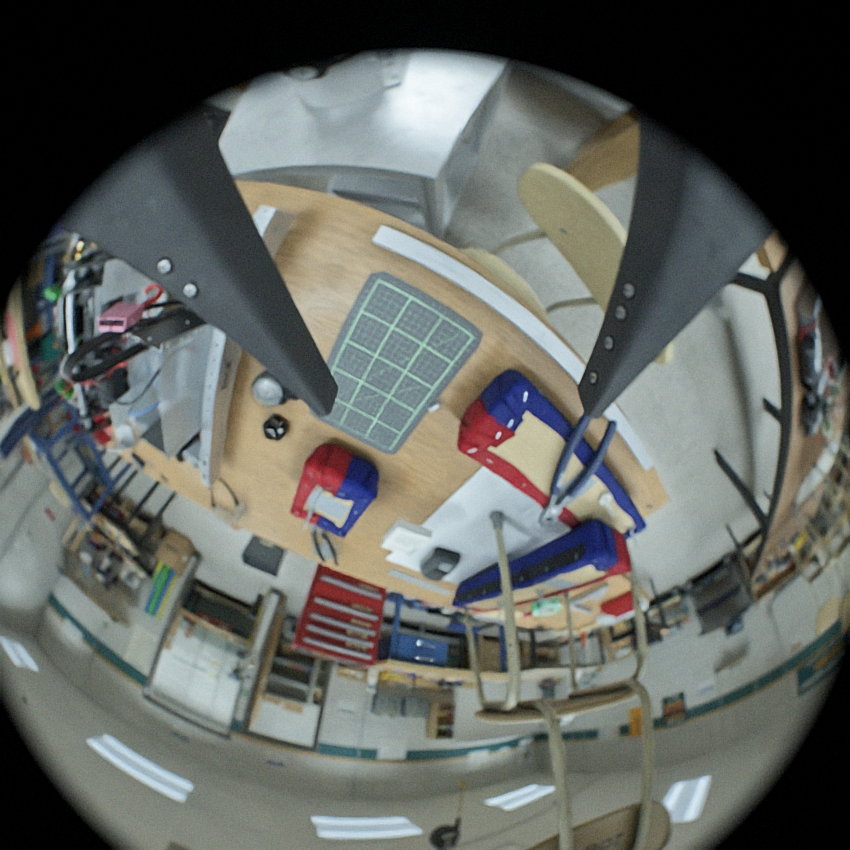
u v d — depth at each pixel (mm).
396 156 121
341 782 1961
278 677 3554
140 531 2174
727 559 1694
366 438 441
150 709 1291
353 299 268
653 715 1910
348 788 1930
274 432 406
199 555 2862
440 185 193
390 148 108
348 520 485
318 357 58
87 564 1565
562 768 192
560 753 212
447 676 1814
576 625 1187
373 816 1468
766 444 646
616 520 411
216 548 2640
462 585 761
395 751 2557
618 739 2158
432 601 968
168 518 2311
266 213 121
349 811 1496
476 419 315
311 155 103
